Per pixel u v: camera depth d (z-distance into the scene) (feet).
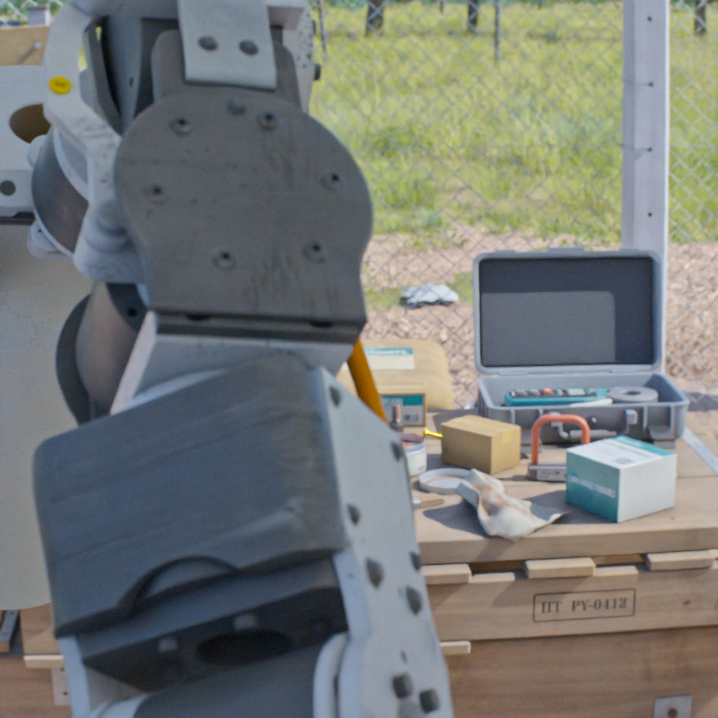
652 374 9.352
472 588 7.262
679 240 24.131
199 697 1.090
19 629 7.632
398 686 1.071
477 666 7.528
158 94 1.267
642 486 7.467
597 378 9.343
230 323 1.164
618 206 27.738
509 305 9.388
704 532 7.366
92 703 1.155
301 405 1.123
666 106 14.784
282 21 1.407
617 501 7.399
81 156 1.572
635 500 7.458
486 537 7.294
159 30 1.371
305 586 1.091
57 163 1.595
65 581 1.149
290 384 1.128
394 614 1.127
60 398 2.125
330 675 1.041
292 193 1.239
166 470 1.138
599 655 7.566
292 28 1.419
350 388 12.709
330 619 1.146
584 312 9.408
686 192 28.967
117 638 1.142
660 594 7.346
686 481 8.032
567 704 7.618
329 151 1.276
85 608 1.132
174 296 1.149
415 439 8.376
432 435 8.885
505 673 7.549
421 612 1.184
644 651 7.581
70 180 1.585
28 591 2.345
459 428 8.305
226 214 1.206
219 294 1.164
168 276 1.157
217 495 1.117
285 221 1.221
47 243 1.720
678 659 7.608
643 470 7.450
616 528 7.362
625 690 7.625
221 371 1.202
